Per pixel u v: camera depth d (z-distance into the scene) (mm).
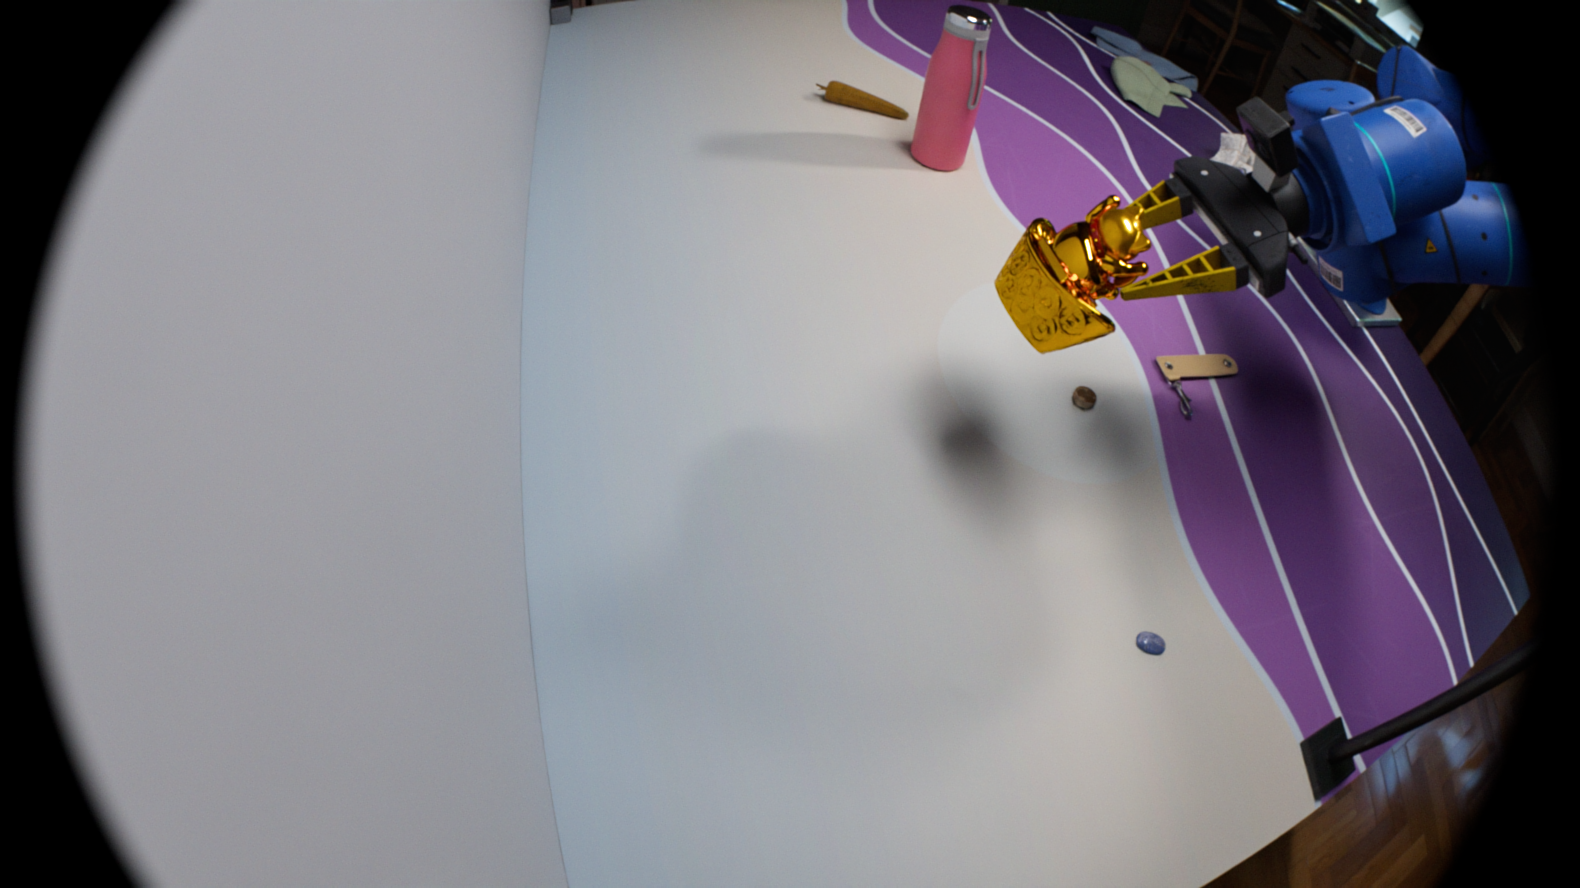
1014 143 890
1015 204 805
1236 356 704
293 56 160
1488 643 512
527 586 510
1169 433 632
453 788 257
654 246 713
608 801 432
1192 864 414
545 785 421
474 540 385
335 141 209
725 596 519
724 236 727
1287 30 2650
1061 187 841
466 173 440
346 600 201
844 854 424
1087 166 883
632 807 431
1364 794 1064
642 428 591
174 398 113
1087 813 441
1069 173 864
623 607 508
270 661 143
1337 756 431
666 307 666
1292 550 570
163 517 105
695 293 678
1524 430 1759
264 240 159
